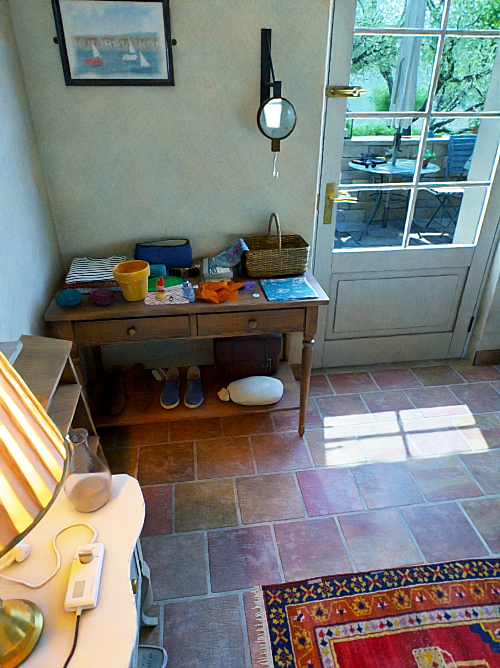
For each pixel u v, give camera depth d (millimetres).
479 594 1567
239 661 1391
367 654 1403
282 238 2163
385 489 1971
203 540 1750
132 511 1081
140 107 1872
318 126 2007
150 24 1736
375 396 2538
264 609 1520
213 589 1585
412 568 1649
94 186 1995
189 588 1587
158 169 1998
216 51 1814
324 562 1674
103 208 2045
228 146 1993
